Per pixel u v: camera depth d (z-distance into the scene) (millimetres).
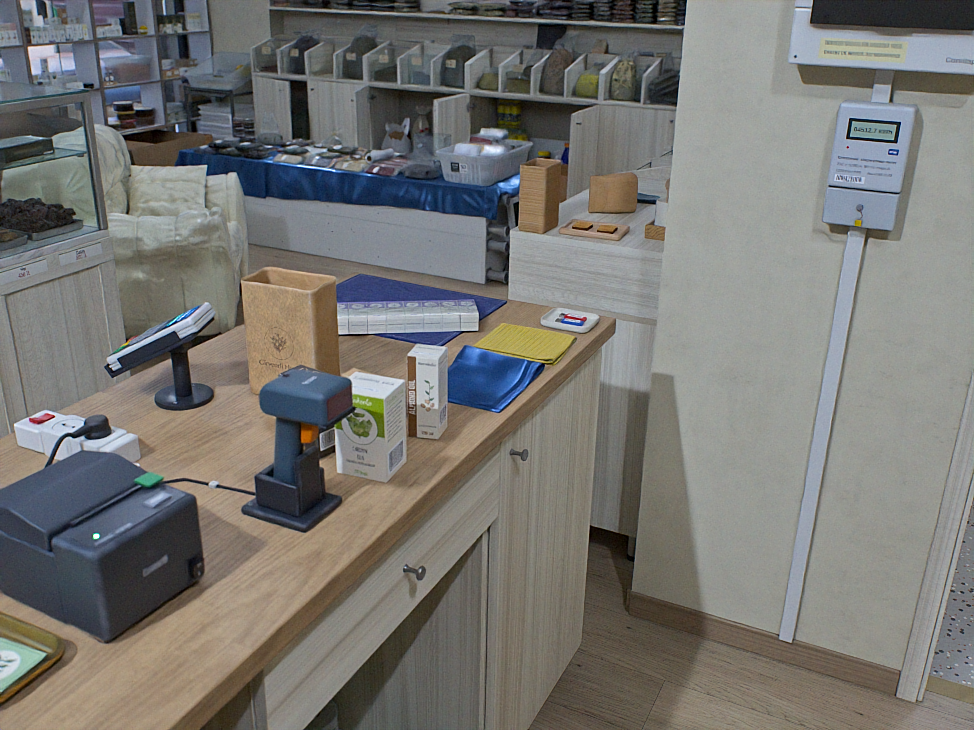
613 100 6144
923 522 2068
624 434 2532
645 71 6266
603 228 2441
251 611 1024
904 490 2062
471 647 1691
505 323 1832
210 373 1604
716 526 2298
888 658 2217
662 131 6001
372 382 1278
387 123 7005
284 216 5439
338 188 5193
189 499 1024
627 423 2516
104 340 2864
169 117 7397
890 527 2105
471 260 4990
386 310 1792
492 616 1671
